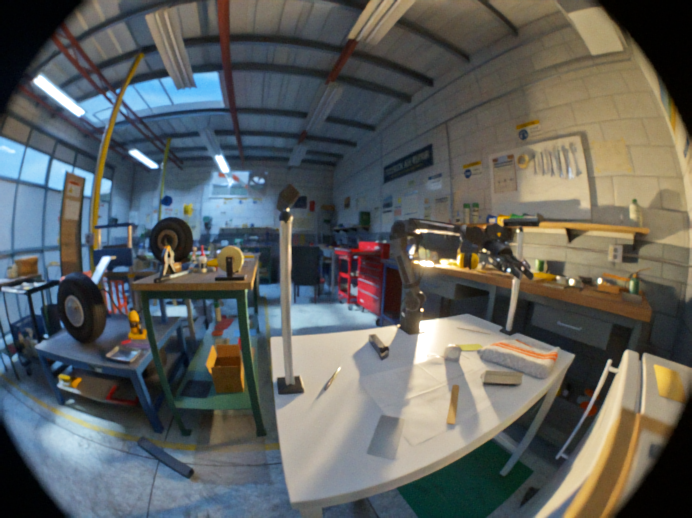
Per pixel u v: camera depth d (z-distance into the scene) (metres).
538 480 0.427
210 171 4.850
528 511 0.145
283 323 0.453
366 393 0.469
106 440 0.494
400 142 2.926
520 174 1.321
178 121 2.740
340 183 5.244
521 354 0.511
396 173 3.089
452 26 1.090
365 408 0.416
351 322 2.879
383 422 0.369
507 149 1.410
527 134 1.184
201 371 1.175
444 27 1.137
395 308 2.745
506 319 1.545
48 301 1.374
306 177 5.704
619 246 0.613
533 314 0.821
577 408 0.595
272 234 5.204
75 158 1.739
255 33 1.305
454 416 0.360
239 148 3.830
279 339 0.746
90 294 0.728
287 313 0.454
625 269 0.591
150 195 4.349
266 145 4.442
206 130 2.726
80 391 0.601
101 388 0.743
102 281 1.127
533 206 1.257
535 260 1.224
